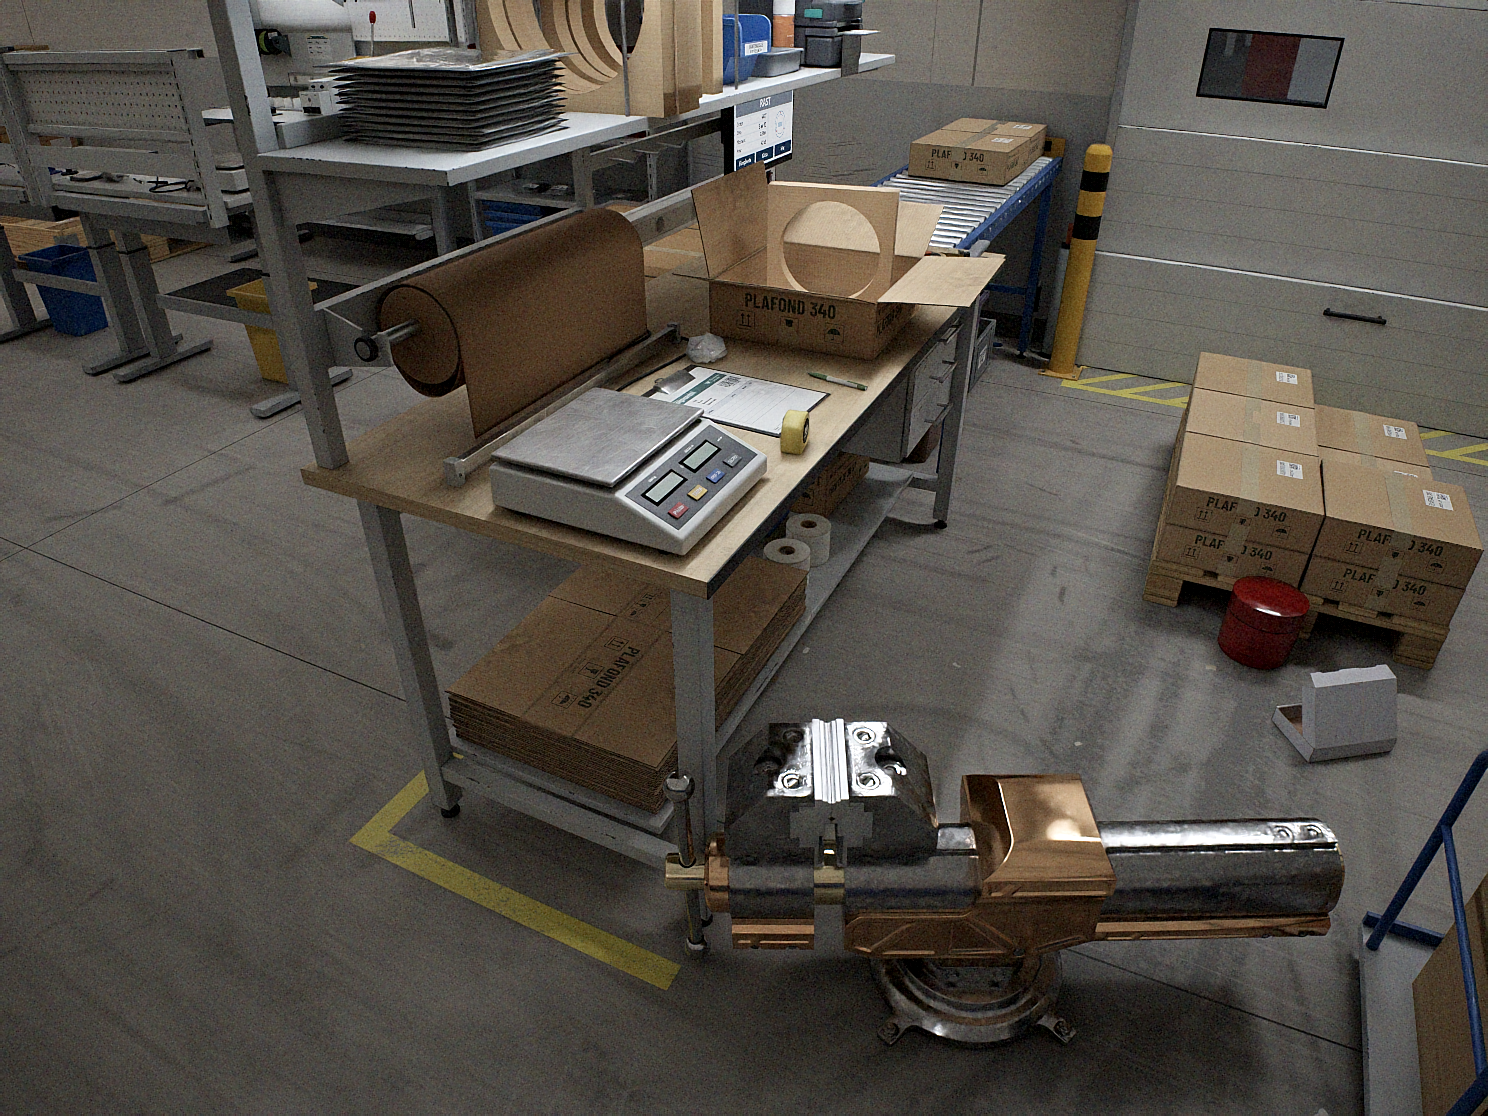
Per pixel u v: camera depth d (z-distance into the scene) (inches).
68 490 135.82
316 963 71.97
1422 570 97.05
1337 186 145.17
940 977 67.42
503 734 78.95
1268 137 147.64
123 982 70.03
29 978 69.95
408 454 66.21
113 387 168.54
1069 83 161.40
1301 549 101.88
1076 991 70.18
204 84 248.25
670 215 94.46
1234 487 104.12
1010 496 133.99
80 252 186.23
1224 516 103.88
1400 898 65.96
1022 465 141.97
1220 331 162.02
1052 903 62.50
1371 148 142.03
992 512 130.21
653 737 75.03
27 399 164.54
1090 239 158.30
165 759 90.17
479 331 63.50
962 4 162.50
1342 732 89.23
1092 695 98.48
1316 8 136.40
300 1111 62.31
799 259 94.83
